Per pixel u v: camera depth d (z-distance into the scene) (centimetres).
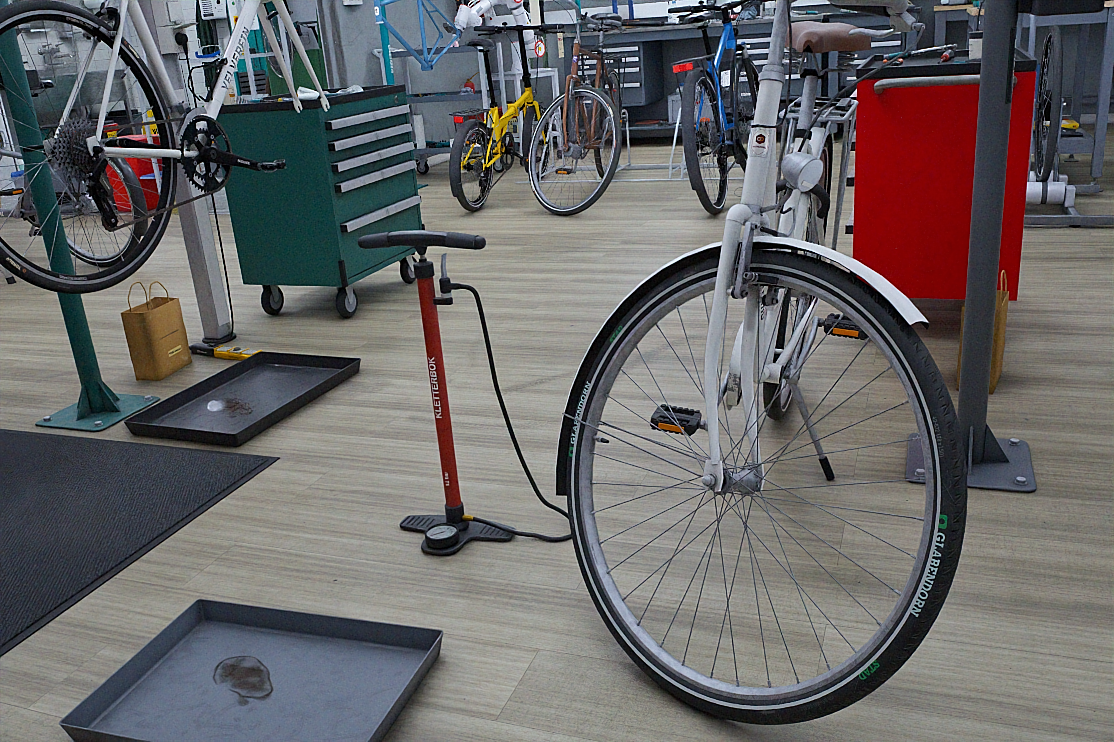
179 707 154.5
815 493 206.7
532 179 539.3
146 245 248.3
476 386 284.3
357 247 357.6
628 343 160.7
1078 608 161.4
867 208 281.2
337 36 632.0
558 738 142.0
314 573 191.4
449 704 151.0
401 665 160.7
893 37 673.2
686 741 139.3
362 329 348.7
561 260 425.4
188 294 419.8
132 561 200.8
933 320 309.1
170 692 158.3
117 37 231.8
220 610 176.1
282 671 161.5
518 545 195.7
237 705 154.0
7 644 175.1
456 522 200.5
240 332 357.4
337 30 631.2
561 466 170.5
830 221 458.6
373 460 240.3
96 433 272.0
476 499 216.2
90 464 249.7
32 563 202.3
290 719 149.8
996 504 196.2
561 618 170.6
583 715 146.3
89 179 221.8
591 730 143.0
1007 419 234.3
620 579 181.0
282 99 342.7
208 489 230.1
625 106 824.3
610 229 479.5
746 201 145.2
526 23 686.9
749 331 148.9
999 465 210.4
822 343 296.6
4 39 249.3
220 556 200.6
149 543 207.6
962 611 163.3
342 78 641.4
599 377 164.1
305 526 210.3
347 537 204.2
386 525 207.9
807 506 201.6
